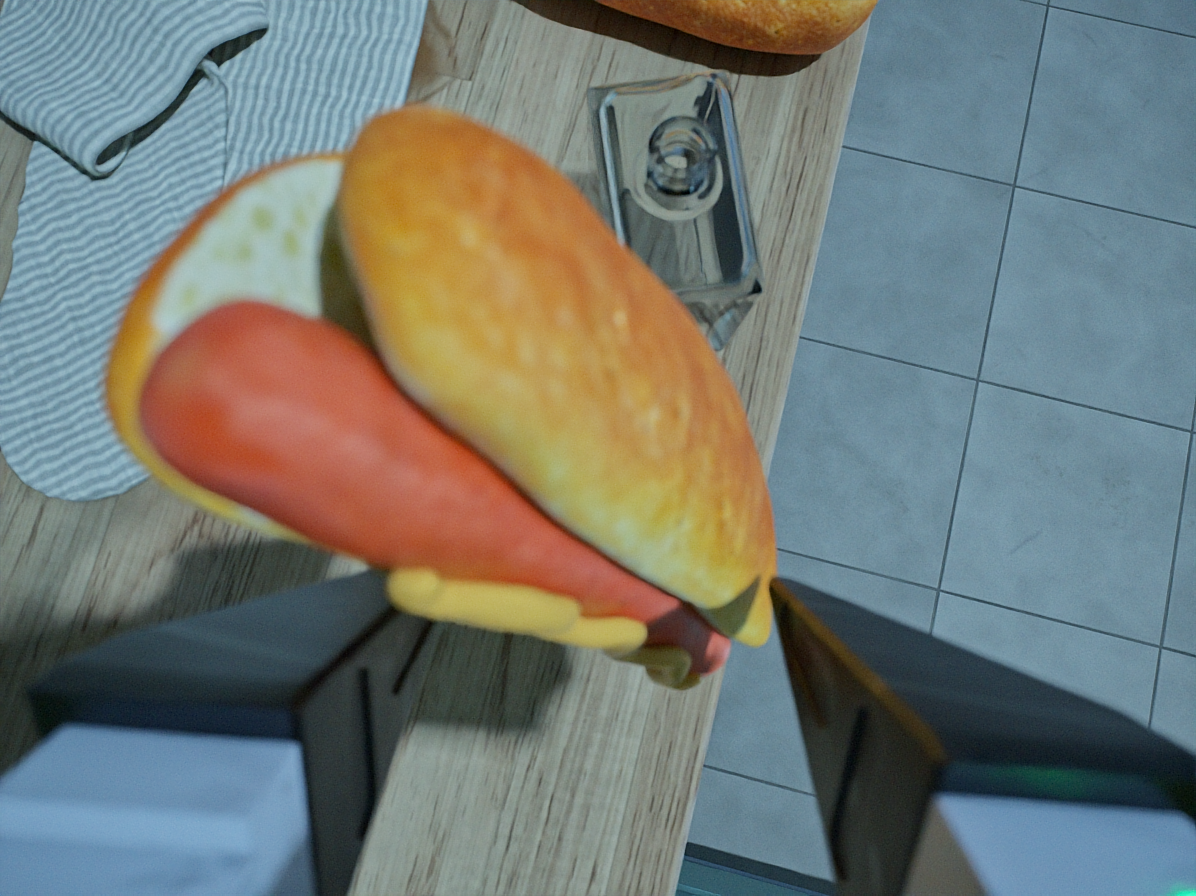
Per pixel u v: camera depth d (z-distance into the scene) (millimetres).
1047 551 1116
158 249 233
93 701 58
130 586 226
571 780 216
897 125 1216
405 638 91
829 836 80
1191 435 1140
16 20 240
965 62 1231
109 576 226
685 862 911
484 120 246
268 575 225
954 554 1117
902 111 1220
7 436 229
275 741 58
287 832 57
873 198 1199
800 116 245
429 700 220
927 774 58
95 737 58
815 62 247
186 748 57
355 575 98
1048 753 57
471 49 250
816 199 240
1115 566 1111
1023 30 1238
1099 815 56
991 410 1148
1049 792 56
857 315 1172
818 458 1140
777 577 116
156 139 241
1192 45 1230
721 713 1089
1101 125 1212
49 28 238
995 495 1129
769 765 1078
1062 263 1180
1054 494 1128
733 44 234
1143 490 1127
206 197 235
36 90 230
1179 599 1103
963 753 57
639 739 217
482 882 212
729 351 234
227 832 51
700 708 218
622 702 219
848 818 76
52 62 235
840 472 1136
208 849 52
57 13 237
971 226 1190
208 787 53
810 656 93
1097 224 1188
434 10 251
